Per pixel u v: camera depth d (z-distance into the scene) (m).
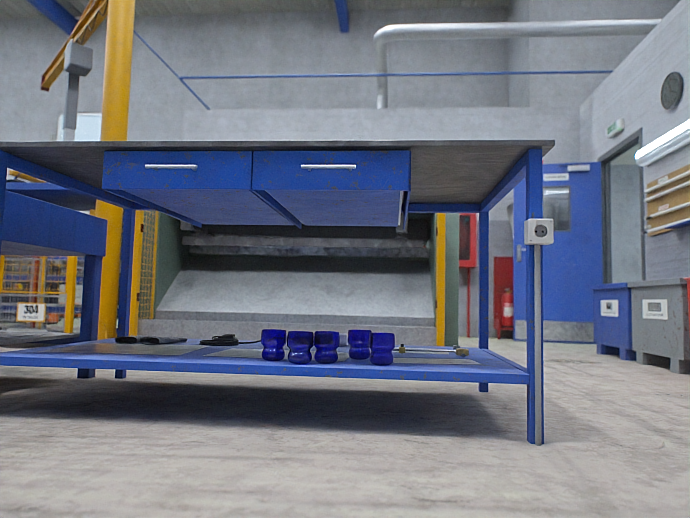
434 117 6.737
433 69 10.983
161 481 1.153
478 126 6.680
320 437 1.557
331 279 4.364
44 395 2.104
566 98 9.004
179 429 1.612
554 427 1.756
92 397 2.086
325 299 4.136
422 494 1.112
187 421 1.719
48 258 4.467
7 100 11.756
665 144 4.280
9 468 1.215
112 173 1.719
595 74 8.995
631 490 1.166
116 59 4.001
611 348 4.520
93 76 11.626
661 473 1.292
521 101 9.654
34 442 1.433
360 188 1.644
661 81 4.566
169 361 1.665
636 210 5.897
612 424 1.822
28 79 11.754
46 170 1.996
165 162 1.706
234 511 0.999
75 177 2.149
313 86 11.175
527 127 6.626
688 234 4.108
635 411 2.062
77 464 1.255
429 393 2.363
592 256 5.793
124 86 4.028
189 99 11.390
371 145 1.622
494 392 2.432
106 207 3.910
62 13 11.095
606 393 2.478
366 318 3.948
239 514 0.986
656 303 3.584
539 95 9.048
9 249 2.374
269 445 1.458
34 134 11.634
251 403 2.041
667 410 2.097
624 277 5.850
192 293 4.264
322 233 4.598
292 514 0.992
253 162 1.681
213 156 1.694
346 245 4.293
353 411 1.937
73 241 2.402
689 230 4.095
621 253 5.874
